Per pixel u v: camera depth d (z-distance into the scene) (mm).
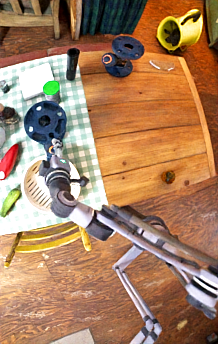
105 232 367
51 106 540
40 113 519
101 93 780
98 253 1595
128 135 823
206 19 1843
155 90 849
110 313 1678
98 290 1618
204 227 1920
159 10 1642
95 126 782
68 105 746
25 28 1275
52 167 416
